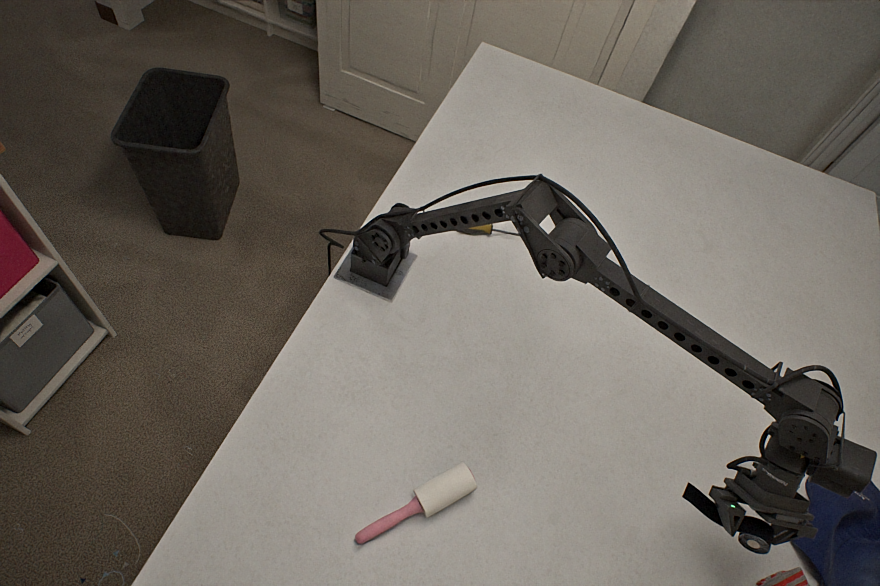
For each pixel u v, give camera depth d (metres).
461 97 1.593
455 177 1.414
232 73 2.714
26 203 2.130
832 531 1.001
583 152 1.543
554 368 1.157
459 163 1.444
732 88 2.594
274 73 2.760
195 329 1.954
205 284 2.057
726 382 1.202
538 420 1.089
